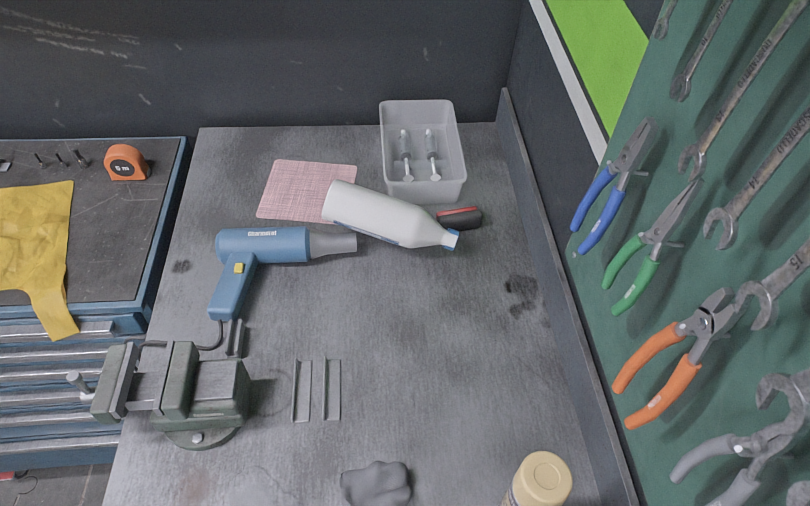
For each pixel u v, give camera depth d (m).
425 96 1.234
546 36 0.953
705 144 0.423
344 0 1.058
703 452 0.443
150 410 0.823
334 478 0.768
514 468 0.783
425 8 1.081
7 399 1.143
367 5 1.068
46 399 1.148
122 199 1.111
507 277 0.995
